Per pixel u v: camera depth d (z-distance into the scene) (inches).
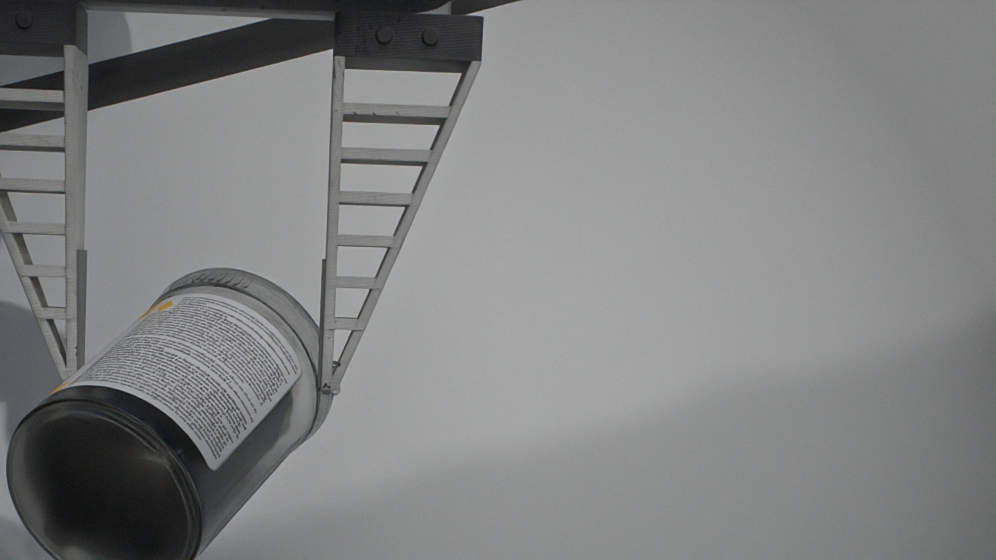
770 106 32.34
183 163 32.27
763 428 29.71
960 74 32.47
